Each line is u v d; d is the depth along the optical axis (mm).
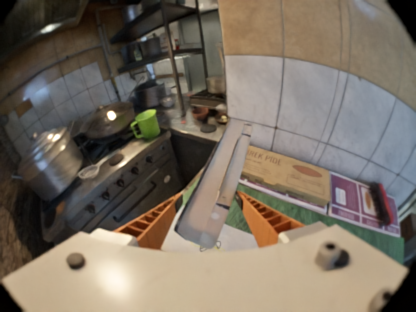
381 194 206
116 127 723
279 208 330
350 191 307
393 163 175
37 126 722
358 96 219
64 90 875
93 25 785
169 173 1004
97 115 687
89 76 1050
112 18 901
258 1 233
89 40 852
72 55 762
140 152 716
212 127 785
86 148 825
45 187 394
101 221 613
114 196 669
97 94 1209
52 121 862
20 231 229
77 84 973
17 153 547
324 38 200
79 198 483
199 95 989
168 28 677
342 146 334
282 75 356
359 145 281
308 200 336
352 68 191
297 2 172
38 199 639
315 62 264
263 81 407
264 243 64
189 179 1179
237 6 276
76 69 896
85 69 978
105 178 576
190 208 132
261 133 536
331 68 240
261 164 444
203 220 124
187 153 945
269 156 468
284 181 375
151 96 1181
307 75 304
